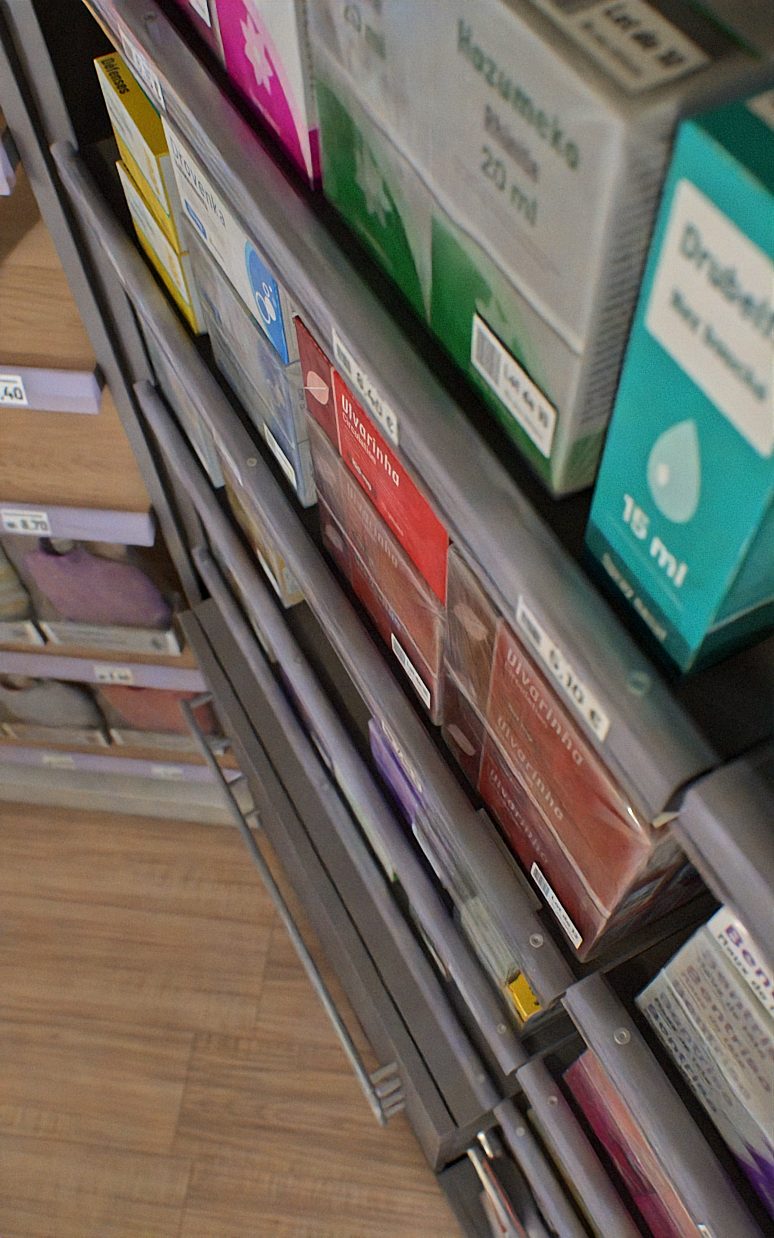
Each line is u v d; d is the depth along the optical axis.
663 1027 0.373
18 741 1.778
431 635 0.430
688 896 0.442
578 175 0.192
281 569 0.754
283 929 1.808
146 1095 1.689
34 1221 1.609
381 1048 1.288
